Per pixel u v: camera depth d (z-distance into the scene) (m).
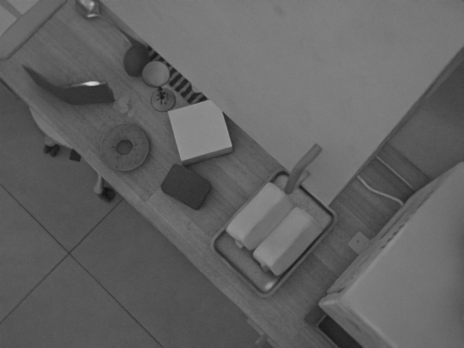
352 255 1.370
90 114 1.440
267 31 0.512
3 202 2.290
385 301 1.029
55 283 2.226
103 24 1.489
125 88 1.454
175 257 2.247
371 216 1.389
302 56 0.499
